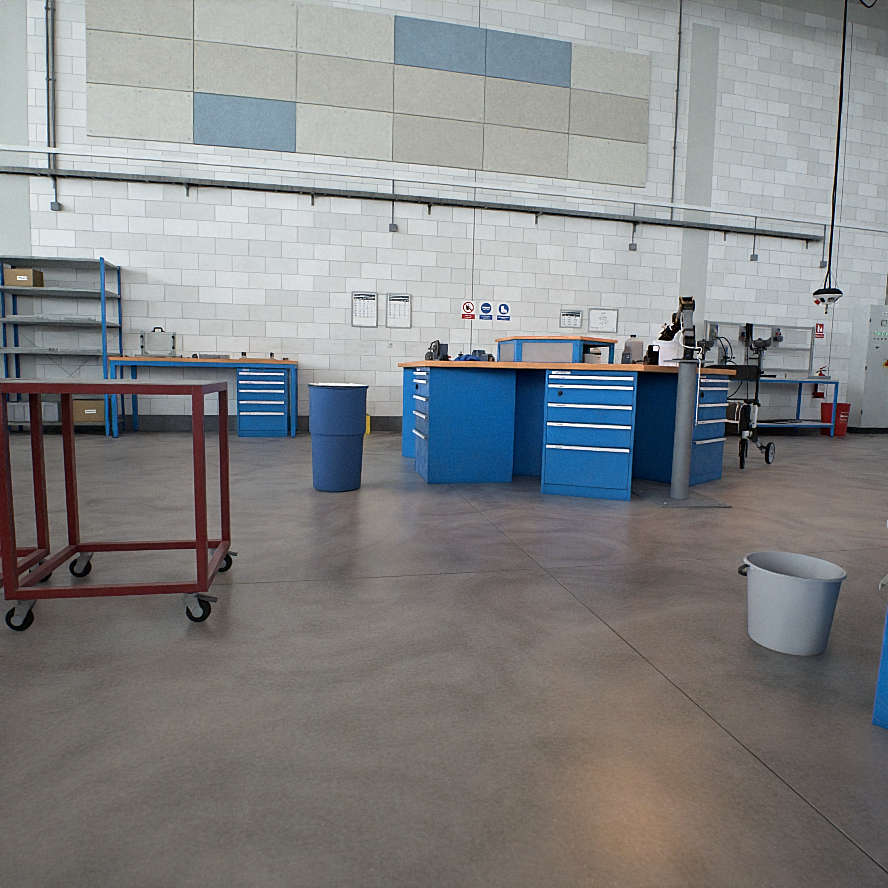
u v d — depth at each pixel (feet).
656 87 26.565
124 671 4.933
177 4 21.955
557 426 12.638
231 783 3.627
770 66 27.675
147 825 3.250
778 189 28.512
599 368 12.121
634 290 27.474
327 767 3.812
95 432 22.571
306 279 24.289
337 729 4.231
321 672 5.038
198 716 4.329
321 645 5.539
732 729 4.310
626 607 6.625
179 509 10.681
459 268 25.597
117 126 22.023
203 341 23.709
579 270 26.781
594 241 26.775
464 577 7.504
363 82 23.749
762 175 28.236
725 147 27.644
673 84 26.724
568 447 12.531
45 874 2.881
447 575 7.564
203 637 5.624
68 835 3.144
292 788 3.603
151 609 6.233
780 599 5.480
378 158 24.228
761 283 28.896
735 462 18.461
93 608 6.201
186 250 23.176
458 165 24.960
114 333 22.960
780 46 27.670
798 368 29.933
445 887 2.914
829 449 22.637
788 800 3.557
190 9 22.073
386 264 24.913
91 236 22.381
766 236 28.660
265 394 22.121
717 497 12.912
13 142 21.414
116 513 10.256
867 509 11.961
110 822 3.257
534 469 15.011
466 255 25.596
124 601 6.420
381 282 24.955
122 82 21.878
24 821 3.224
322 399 12.226
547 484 12.844
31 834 3.134
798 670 5.209
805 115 28.379
